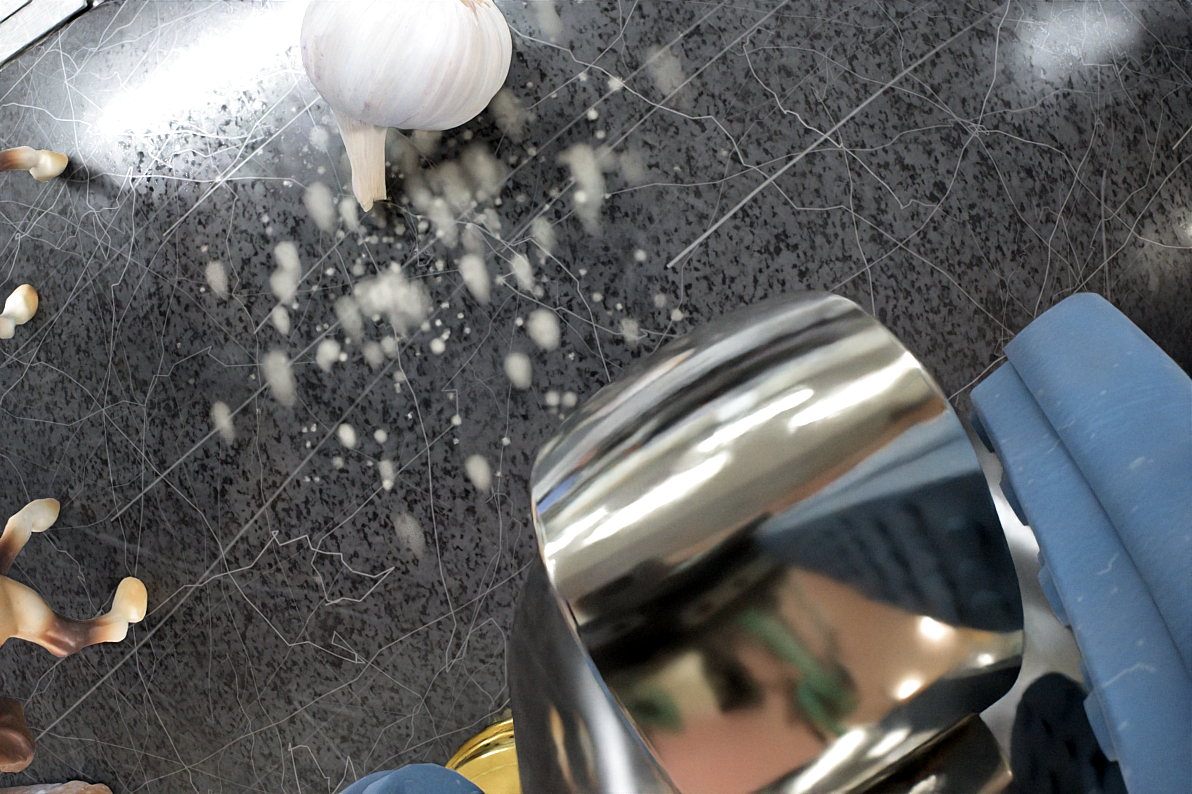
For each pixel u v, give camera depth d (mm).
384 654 273
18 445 305
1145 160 199
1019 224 213
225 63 274
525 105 250
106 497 296
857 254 228
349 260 267
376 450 269
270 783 288
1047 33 205
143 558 294
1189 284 197
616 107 243
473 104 221
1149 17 193
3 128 299
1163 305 201
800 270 233
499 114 252
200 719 293
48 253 296
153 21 280
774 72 230
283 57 268
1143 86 196
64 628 248
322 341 271
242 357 278
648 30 238
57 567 305
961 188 218
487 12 214
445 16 202
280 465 277
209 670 290
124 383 291
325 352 271
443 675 268
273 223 273
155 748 299
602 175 245
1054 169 208
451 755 269
